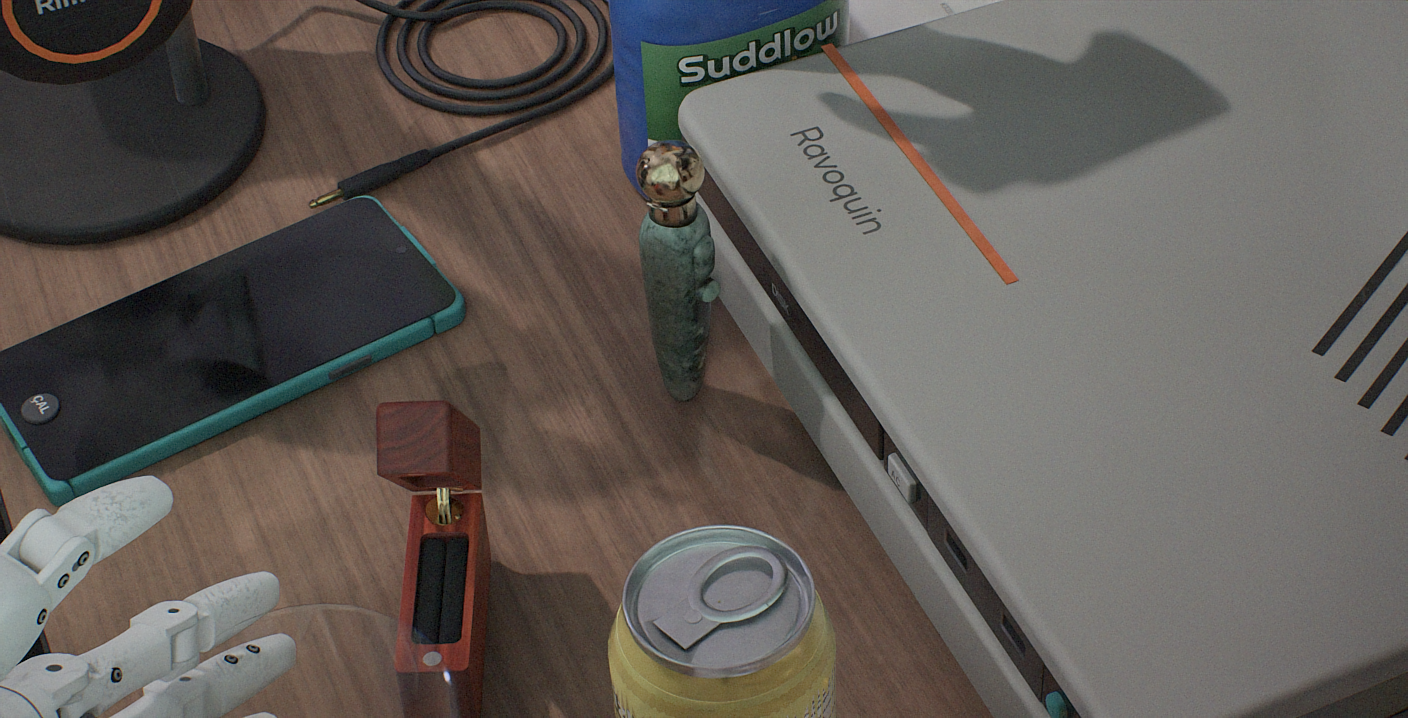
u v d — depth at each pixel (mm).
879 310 763
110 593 784
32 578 536
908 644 758
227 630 644
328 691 753
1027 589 681
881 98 836
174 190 912
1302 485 704
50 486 807
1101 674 659
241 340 852
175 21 827
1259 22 859
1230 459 712
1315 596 675
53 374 844
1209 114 824
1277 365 739
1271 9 865
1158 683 656
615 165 925
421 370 851
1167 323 754
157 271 893
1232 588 678
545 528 797
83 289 888
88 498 556
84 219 903
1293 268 769
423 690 726
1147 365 741
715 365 847
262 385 836
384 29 985
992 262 776
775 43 864
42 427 826
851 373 751
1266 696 651
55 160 927
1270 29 856
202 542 798
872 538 789
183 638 629
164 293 871
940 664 752
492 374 849
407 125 947
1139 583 681
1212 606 674
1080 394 734
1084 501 703
